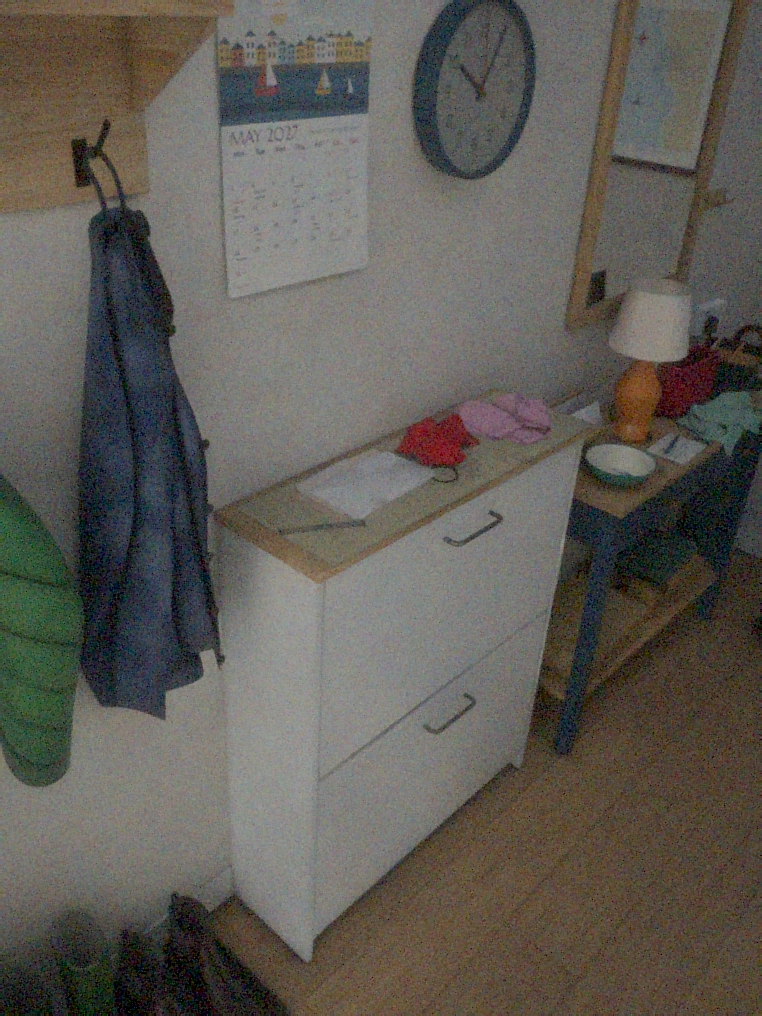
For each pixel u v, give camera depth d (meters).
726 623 3.078
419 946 2.003
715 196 2.553
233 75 1.261
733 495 2.864
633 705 2.706
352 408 1.746
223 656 1.465
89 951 1.700
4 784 1.459
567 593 2.696
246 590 1.599
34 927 1.643
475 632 1.943
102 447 1.201
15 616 1.069
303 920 1.895
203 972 1.831
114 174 1.119
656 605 2.734
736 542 3.484
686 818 2.351
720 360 2.605
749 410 2.578
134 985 1.764
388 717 1.799
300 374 1.603
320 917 1.917
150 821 1.774
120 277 1.123
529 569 2.023
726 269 2.857
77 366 1.263
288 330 1.539
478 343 1.982
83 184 1.147
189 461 1.287
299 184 1.421
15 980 1.605
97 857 1.698
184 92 1.223
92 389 1.185
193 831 1.893
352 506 1.587
